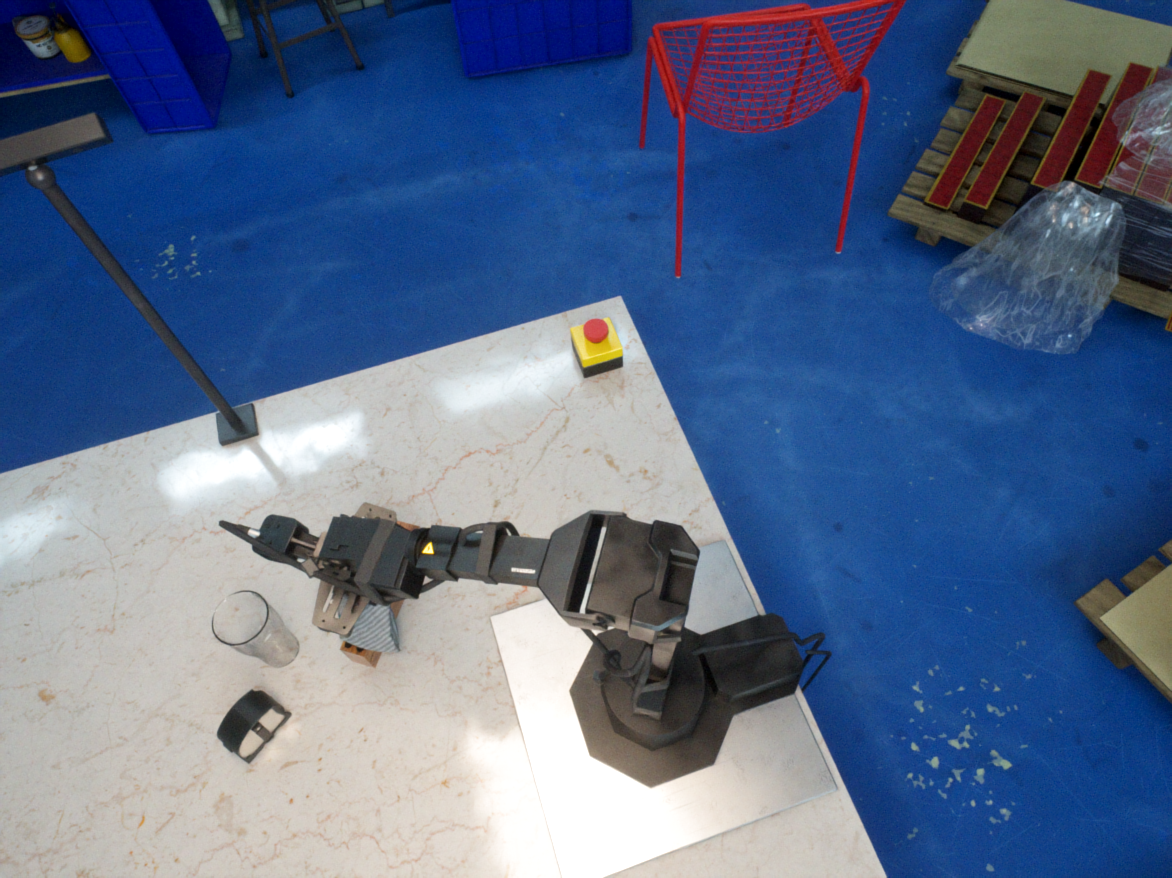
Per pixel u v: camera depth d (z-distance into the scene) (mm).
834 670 1863
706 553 1184
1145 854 1657
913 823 1702
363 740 1085
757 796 1022
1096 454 2104
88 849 1035
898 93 2818
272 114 2905
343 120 2874
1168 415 2151
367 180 2719
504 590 1180
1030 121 2507
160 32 2558
